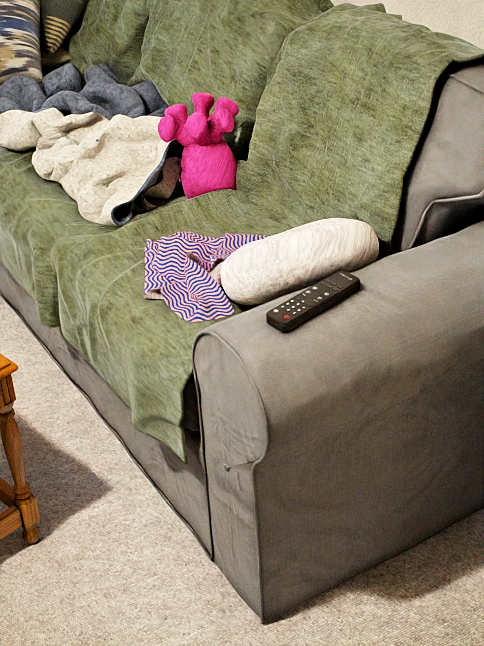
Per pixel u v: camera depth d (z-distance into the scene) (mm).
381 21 2192
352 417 1827
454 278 1863
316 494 1922
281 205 2291
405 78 2034
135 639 2006
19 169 2535
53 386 2634
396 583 2087
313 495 1919
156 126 2502
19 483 2117
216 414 1850
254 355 1703
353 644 1976
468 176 1935
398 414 1942
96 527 2243
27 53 2797
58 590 2110
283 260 1875
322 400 1737
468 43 2080
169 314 2026
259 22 2408
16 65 2783
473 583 2079
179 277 2100
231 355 1730
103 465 2396
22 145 2563
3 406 1998
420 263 1888
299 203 2254
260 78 2414
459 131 1948
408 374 1817
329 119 2176
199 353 1840
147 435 2071
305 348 1732
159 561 2159
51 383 2644
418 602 2047
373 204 2069
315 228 1909
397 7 2474
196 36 2569
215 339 1769
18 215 2431
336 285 1808
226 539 2023
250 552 1935
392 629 1999
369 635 1990
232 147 2488
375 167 2067
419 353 1813
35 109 2714
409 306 1811
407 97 2025
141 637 2009
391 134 2042
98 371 2236
